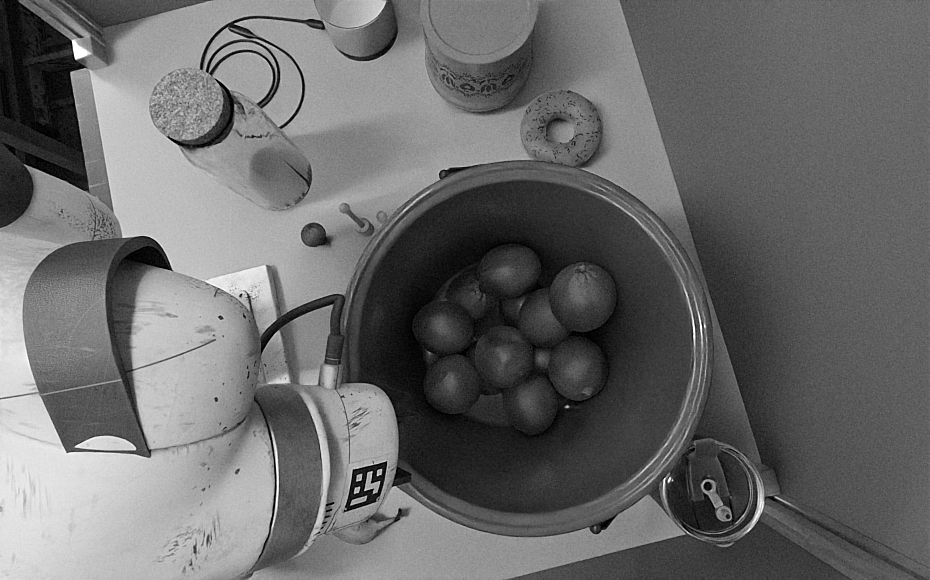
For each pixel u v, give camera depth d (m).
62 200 0.318
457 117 0.631
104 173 0.639
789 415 0.496
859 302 0.370
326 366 0.227
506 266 0.485
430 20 0.507
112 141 0.640
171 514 0.145
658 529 0.569
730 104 0.465
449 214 0.384
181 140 0.428
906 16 0.284
